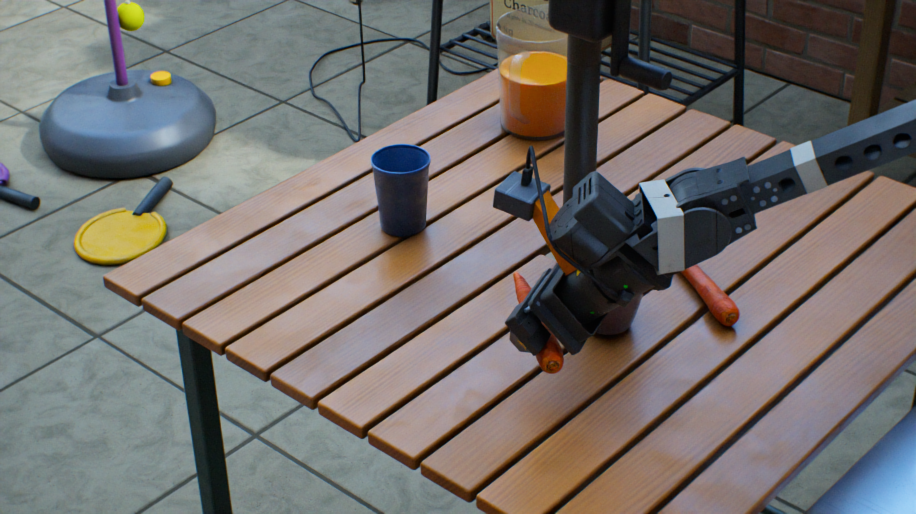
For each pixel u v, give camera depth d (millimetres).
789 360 1582
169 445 2603
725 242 1356
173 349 2840
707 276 1683
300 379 1567
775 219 1821
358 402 1533
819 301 1673
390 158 1802
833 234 1791
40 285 3032
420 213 1788
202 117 3465
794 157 1348
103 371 2785
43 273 3069
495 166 1941
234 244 1796
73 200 3317
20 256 3125
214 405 1851
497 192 1439
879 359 1581
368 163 1953
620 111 2066
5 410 2692
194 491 2502
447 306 1676
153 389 2737
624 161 1948
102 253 3102
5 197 3298
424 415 1514
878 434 2601
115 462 2567
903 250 1759
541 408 1521
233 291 1716
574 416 1524
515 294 1694
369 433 1494
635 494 1410
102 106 3442
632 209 1399
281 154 3478
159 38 4028
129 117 3402
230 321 1657
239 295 1700
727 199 1345
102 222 3202
